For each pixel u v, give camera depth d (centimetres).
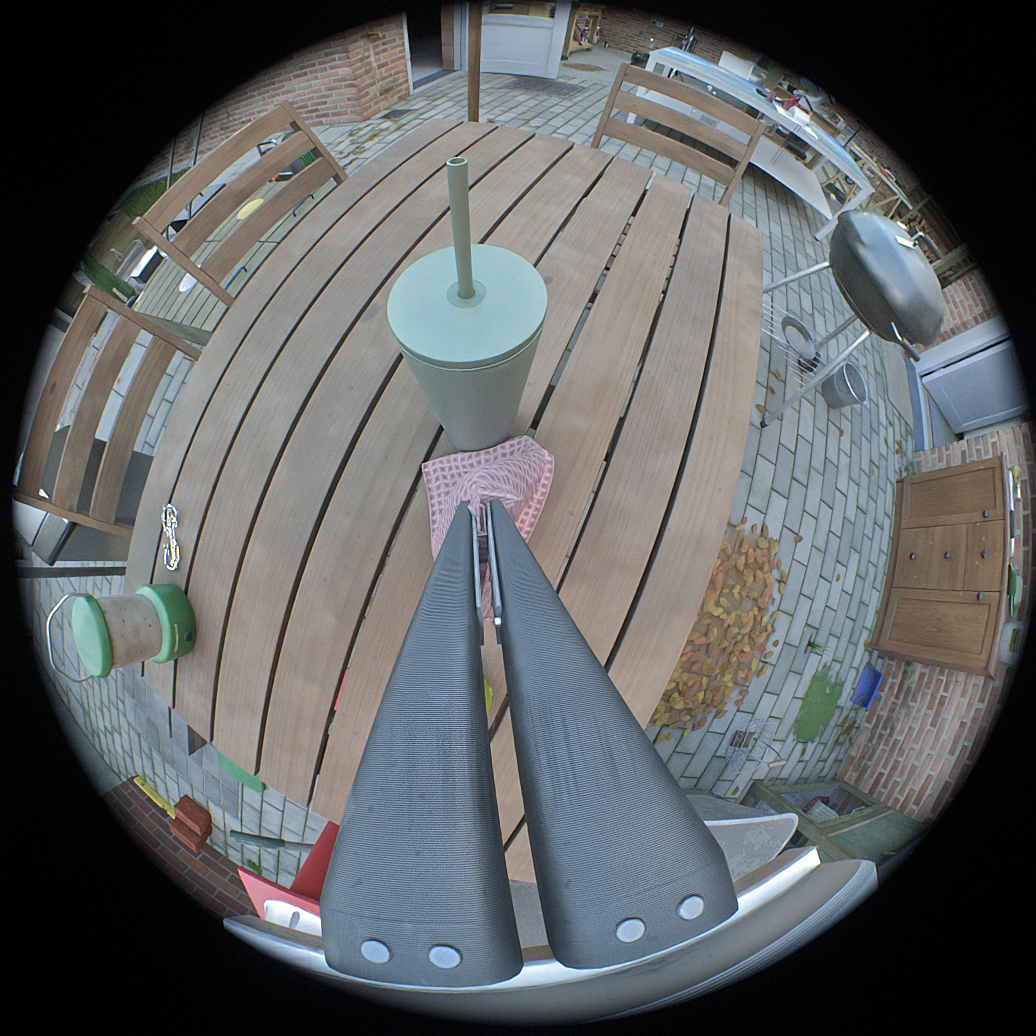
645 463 35.9
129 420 36.5
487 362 14.9
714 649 108.5
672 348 37.9
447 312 14.5
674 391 37.2
